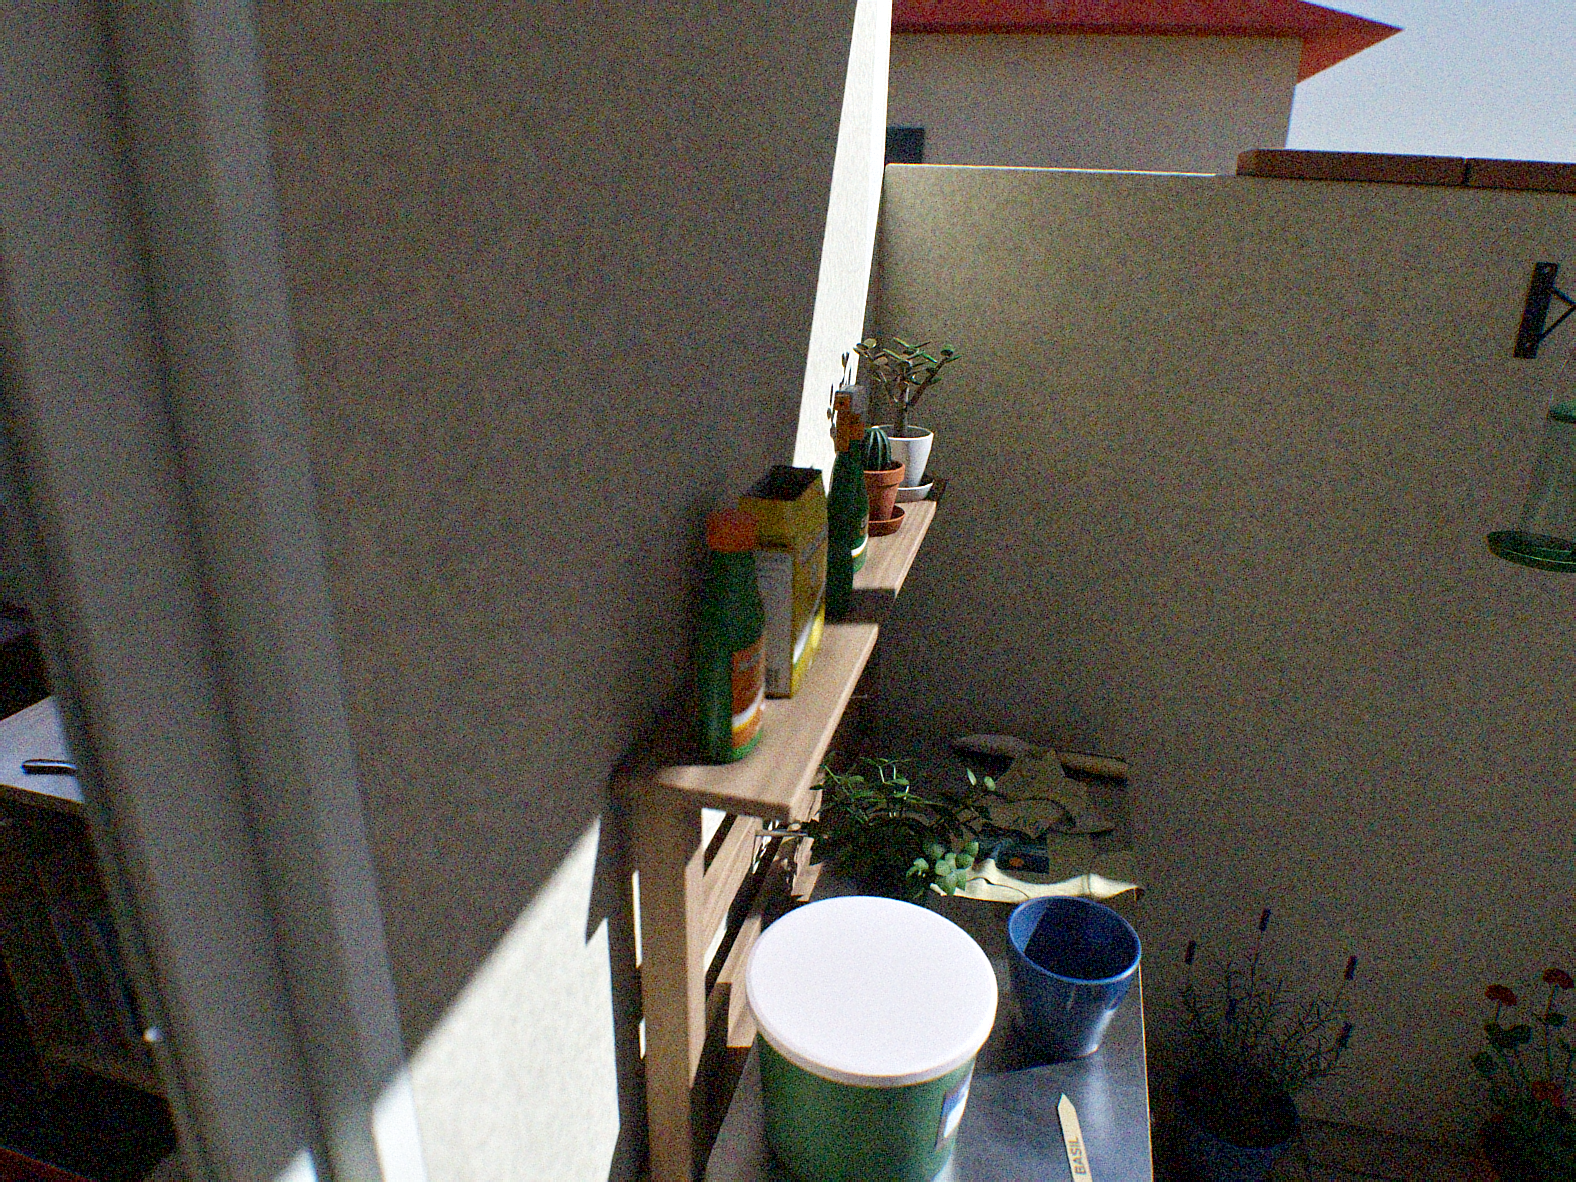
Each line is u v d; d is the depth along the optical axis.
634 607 0.841
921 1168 0.979
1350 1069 2.019
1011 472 1.779
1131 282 1.622
